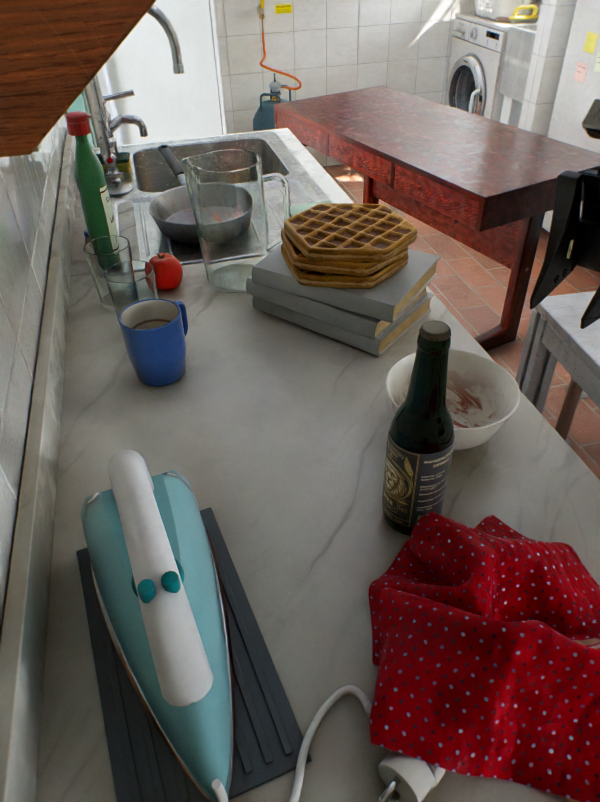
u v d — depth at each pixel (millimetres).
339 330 879
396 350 871
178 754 452
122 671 512
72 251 1154
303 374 833
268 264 915
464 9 3789
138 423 762
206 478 686
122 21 296
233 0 3449
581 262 607
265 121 3626
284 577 582
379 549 604
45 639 535
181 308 843
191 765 430
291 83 3794
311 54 3722
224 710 453
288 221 894
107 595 509
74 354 885
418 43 3842
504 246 2298
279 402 787
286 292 904
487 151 2063
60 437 746
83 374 846
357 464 697
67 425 763
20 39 290
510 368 2328
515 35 3235
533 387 967
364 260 818
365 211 924
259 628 542
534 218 2121
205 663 425
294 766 452
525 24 3299
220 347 889
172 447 727
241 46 3599
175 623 402
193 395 803
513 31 3245
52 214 1120
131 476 484
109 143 1428
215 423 758
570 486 662
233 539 619
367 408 773
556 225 567
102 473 696
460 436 644
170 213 1267
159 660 406
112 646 527
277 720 476
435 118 2390
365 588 570
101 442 737
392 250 820
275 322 938
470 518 632
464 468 687
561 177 551
